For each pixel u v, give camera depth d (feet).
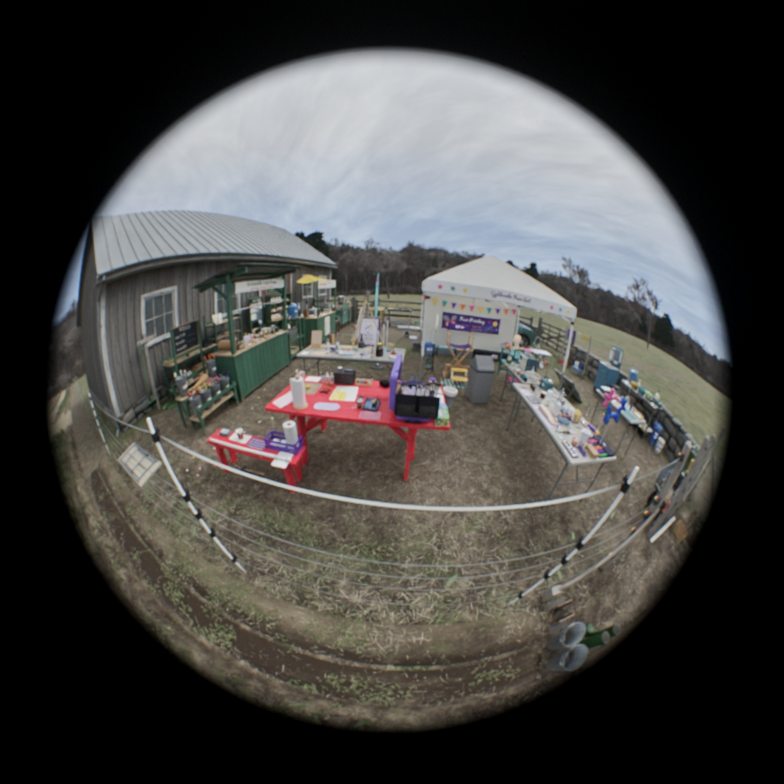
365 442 10.337
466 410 13.260
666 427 7.407
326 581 4.584
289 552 5.227
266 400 13.254
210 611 2.314
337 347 13.332
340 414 7.600
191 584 2.796
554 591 3.170
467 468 8.932
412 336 30.104
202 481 6.847
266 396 13.717
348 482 8.114
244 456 8.667
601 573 3.120
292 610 3.429
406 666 2.225
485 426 11.760
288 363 18.428
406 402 6.905
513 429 11.488
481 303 21.792
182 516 5.037
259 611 3.027
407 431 11.241
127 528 2.713
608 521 5.048
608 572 2.951
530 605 3.354
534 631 2.314
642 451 8.159
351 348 14.525
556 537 5.347
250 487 7.222
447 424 7.180
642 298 82.082
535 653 1.536
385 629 3.303
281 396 8.504
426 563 5.281
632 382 11.480
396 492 7.801
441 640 2.841
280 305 26.823
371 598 4.247
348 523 6.479
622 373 14.643
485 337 23.096
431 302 22.400
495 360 22.783
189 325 9.362
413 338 29.138
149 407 9.560
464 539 5.963
